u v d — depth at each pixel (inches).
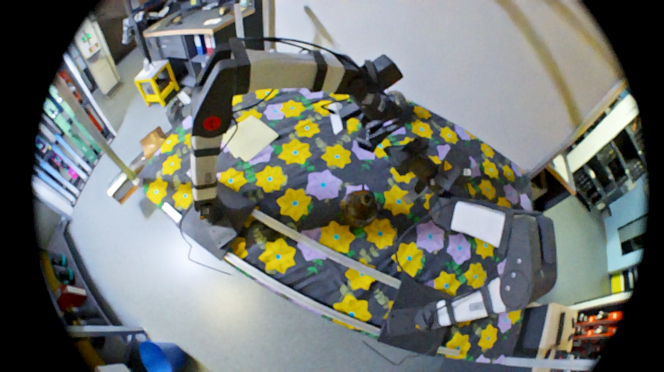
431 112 37.05
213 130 11.30
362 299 21.58
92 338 17.96
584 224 79.34
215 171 15.57
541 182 49.94
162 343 30.85
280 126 30.43
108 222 45.63
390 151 22.21
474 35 21.89
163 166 24.86
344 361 43.34
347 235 24.63
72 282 24.22
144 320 36.46
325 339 45.61
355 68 13.41
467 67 26.87
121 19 68.75
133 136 62.64
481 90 28.65
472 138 35.95
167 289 43.26
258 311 46.40
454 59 26.98
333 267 22.79
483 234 12.07
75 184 44.71
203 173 14.91
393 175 29.19
